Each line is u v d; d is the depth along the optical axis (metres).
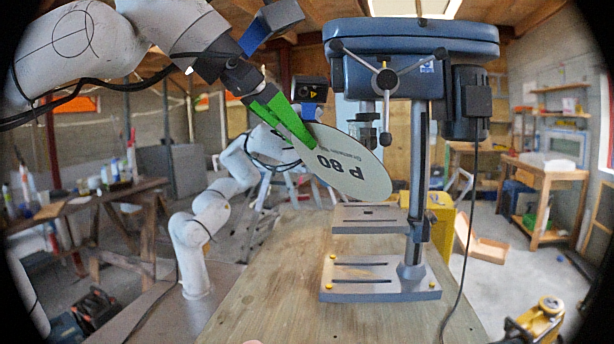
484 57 0.492
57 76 0.149
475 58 0.512
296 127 0.277
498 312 1.337
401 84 0.530
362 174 0.305
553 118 2.304
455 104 0.528
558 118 2.190
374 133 0.597
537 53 2.461
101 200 1.467
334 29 0.504
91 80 0.225
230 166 0.894
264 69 4.496
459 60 0.549
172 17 0.206
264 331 0.508
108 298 1.255
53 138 1.634
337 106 4.709
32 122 2.026
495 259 1.928
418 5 1.768
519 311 1.277
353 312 0.562
